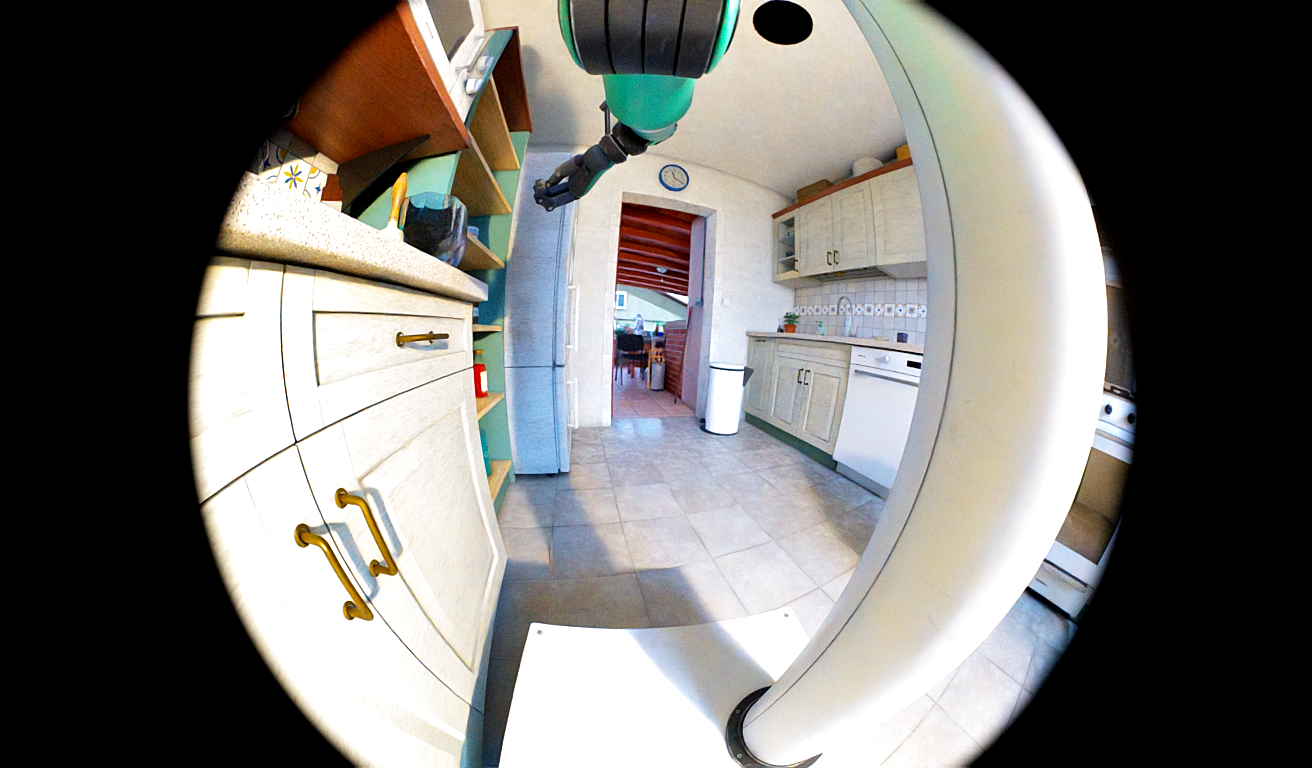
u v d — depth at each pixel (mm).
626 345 4643
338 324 147
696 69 87
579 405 2234
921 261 1036
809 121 1117
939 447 85
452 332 445
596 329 2131
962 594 55
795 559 888
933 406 93
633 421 2531
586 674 279
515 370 1231
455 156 399
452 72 182
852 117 920
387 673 101
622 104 148
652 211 2815
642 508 1232
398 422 265
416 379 314
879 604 97
